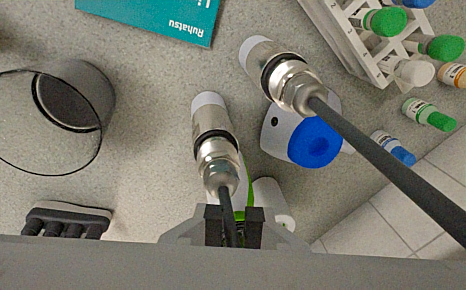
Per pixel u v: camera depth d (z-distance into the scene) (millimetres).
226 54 286
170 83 292
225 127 222
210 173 179
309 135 266
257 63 214
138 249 90
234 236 139
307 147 273
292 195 394
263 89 202
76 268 81
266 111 324
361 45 239
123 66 277
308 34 289
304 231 435
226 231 143
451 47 208
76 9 248
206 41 266
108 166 329
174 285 77
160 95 297
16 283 74
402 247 347
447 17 302
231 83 302
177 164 342
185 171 348
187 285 77
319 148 286
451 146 374
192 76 292
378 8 226
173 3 246
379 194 412
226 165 183
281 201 328
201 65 288
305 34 288
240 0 264
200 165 199
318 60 304
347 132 119
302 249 107
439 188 354
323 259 91
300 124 270
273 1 269
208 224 128
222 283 78
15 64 262
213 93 298
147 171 340
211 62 288
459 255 300
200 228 125
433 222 337
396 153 322
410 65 218
